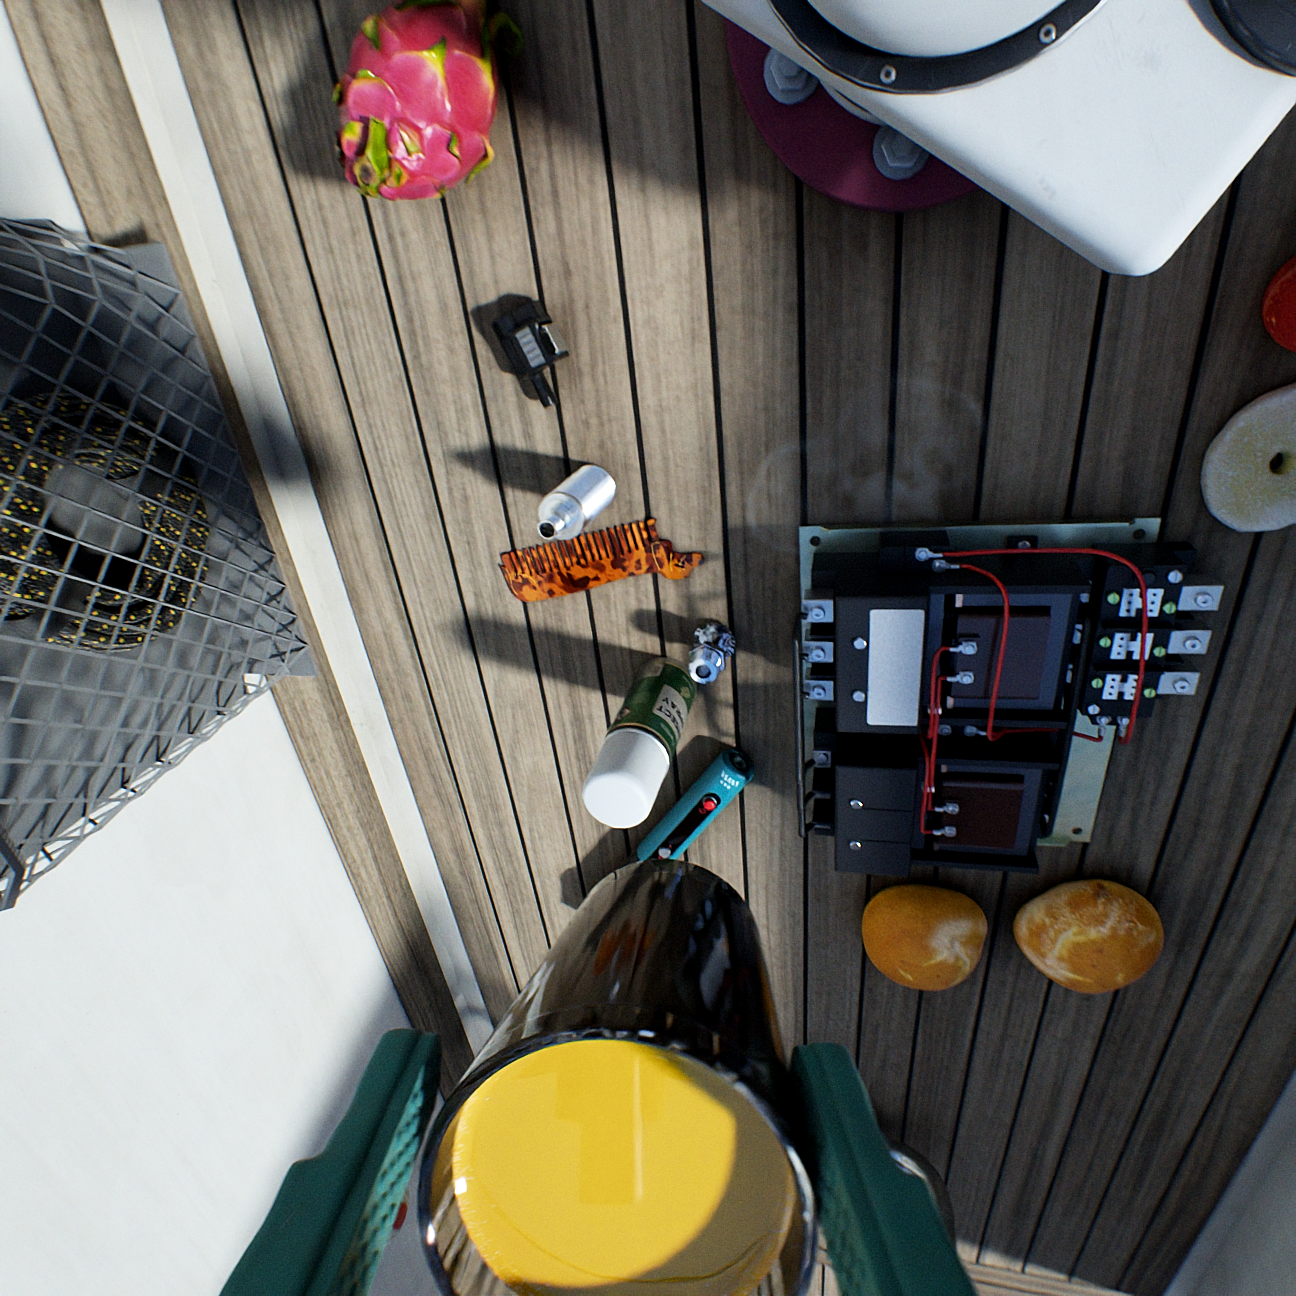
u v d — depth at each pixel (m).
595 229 0.419
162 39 0.428
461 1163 0.143
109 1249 0.434
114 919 0.437
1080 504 0.428
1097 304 0.379
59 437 0.360
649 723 0.477
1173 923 0.557
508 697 0.605
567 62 0.383
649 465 0.480
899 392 0.423
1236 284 0.360
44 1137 0.398
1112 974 0.520
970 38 0.189
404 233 0.445
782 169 0.383
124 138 0.424
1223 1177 0.688
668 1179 0.140
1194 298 0.367
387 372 0.492
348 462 0.533
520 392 0.477
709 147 0.386
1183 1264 0.783
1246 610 0.434
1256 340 0.369
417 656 0.607
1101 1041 0.638
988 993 0.640
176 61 0.432
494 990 0.819
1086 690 0.443
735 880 0.644
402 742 0.660
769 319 0.421
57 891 0.404
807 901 0.638
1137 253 0.219
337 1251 0.099
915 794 0.470
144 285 0.389
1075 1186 0.748
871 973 0.662
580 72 0.383
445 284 0.454
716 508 0.483
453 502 0.528
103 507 0.421
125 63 0.426
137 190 0.433
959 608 0.426
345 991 0.646
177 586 0.427
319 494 0.552
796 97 0.328
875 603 0.413
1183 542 0.421
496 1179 0.143
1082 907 0.526
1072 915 0.528
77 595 0.370
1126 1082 0.655
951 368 0.410
